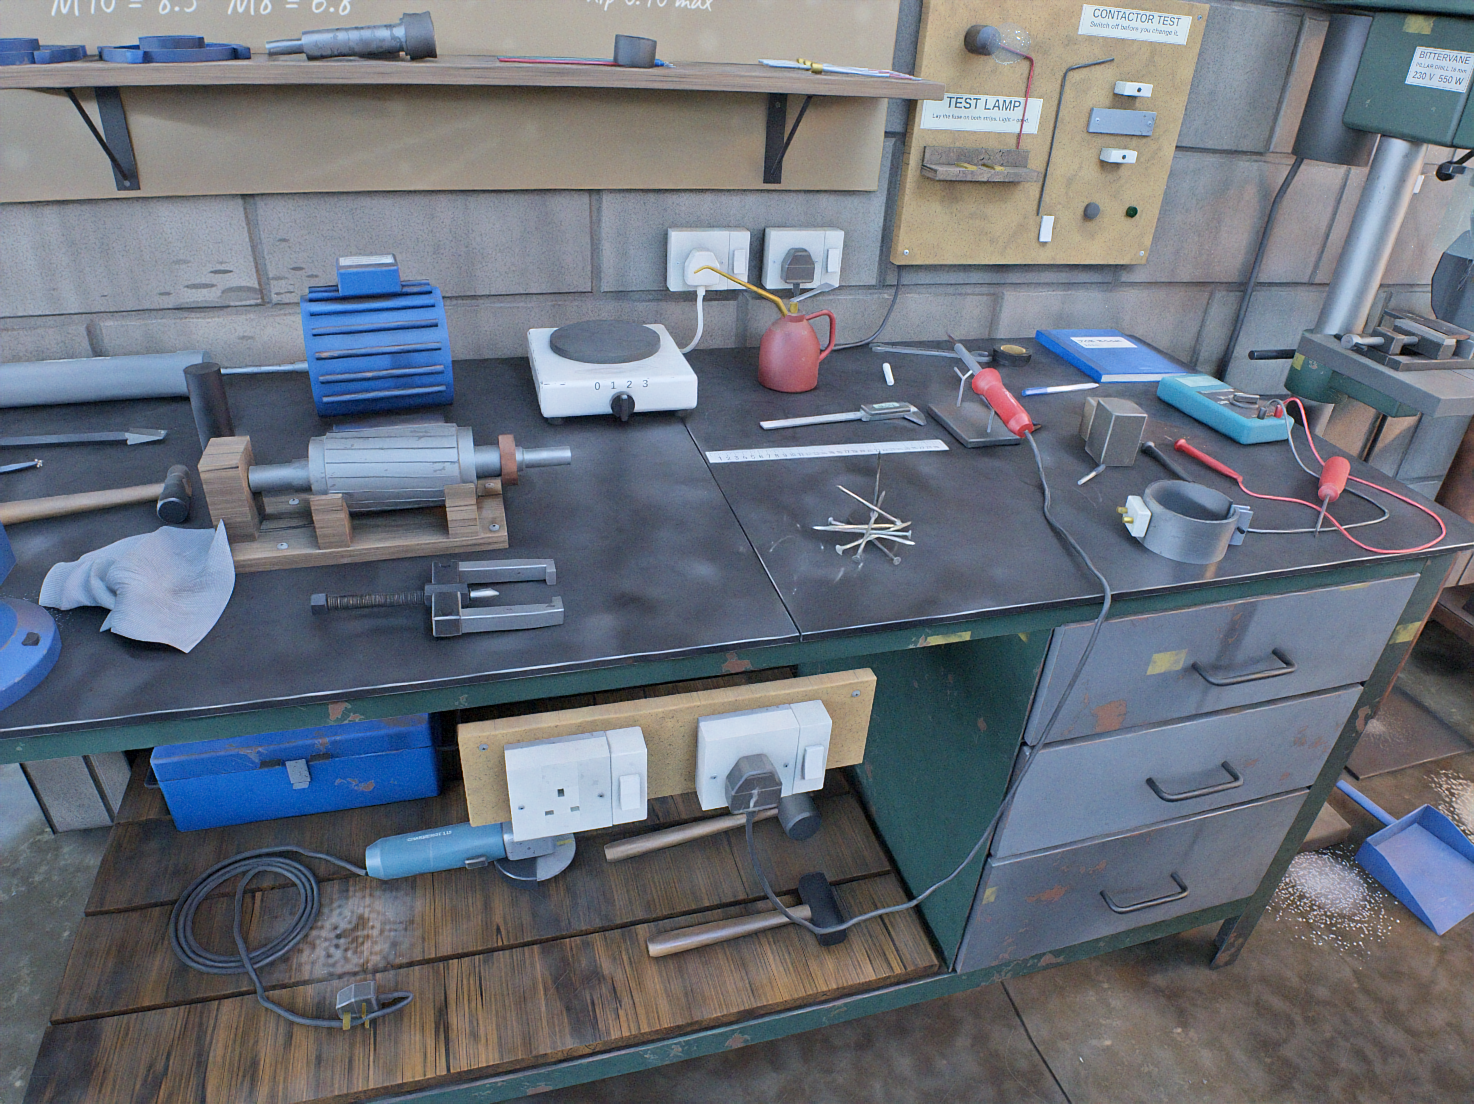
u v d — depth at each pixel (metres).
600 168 1.269
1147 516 0.969
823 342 1.519
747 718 0.829
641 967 1.221
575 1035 1.133
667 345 1.269
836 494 1.048
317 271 1.250
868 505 0.947
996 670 1.072
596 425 1.173
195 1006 1.123
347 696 0.720
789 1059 1.344
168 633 0.749
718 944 1.259
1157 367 1.454
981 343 1.551
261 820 1.384
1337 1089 1.325
